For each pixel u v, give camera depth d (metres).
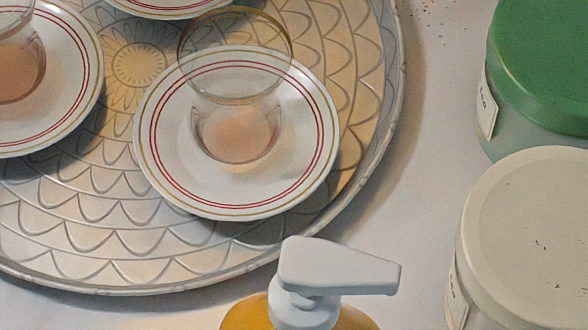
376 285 0.559
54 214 0.753
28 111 0.776
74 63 0.786
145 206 0.757
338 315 0.599
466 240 0.659
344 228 0.756
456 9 0.831
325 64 0.807
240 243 0.747
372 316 0.730
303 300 0.584
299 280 0.558
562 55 0.715
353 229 0.756
